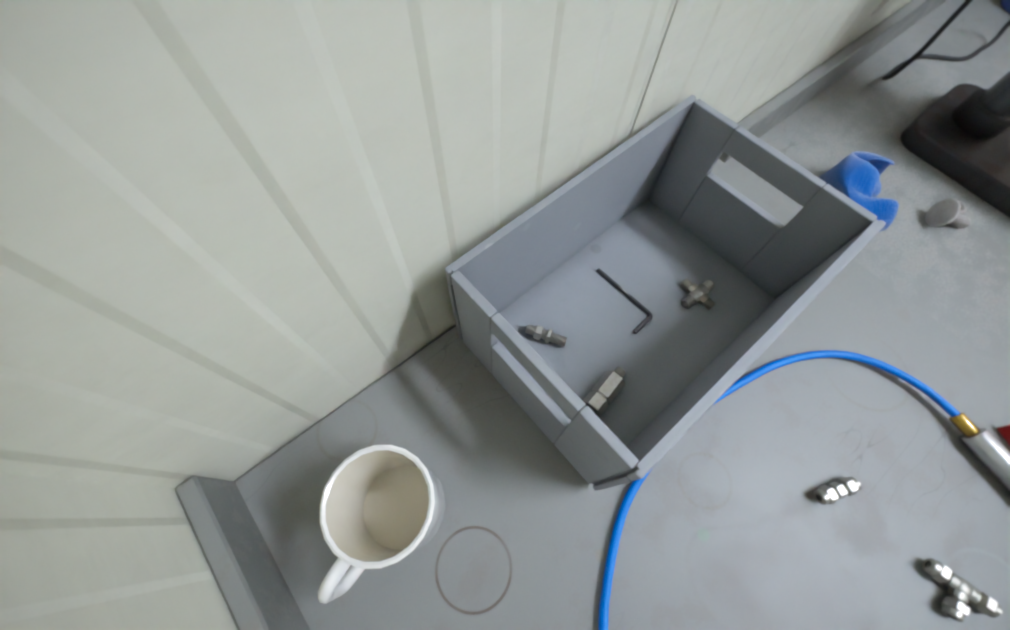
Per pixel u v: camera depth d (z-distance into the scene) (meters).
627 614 0.359
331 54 0.178
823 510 0.394
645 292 0.472
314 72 0.179
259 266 0.236
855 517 0.392
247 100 0.170
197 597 0.293
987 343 0.519
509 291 0.434
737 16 0.376
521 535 0.383
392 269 0.320
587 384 0.428
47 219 0.156
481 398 0.435
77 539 0.241
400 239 0.300
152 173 0.168
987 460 0.402
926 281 0.555
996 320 0.532
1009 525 0.390
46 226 0.158
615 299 0.468
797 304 0.314
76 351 0.202
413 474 0.397
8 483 0.226
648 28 0.306
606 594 0.358
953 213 0.563
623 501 0.390
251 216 0.210
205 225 0.198
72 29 0.126
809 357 0.449
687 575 0.371
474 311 0.331
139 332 0.217
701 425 0.425
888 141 0.659
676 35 0.336
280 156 0.197
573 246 0.468
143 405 0.257
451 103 0.239
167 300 0.214
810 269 0.415
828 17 0.524
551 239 0.410
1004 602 0.365
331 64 0.181
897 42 0.761
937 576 0.363
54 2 0.120
